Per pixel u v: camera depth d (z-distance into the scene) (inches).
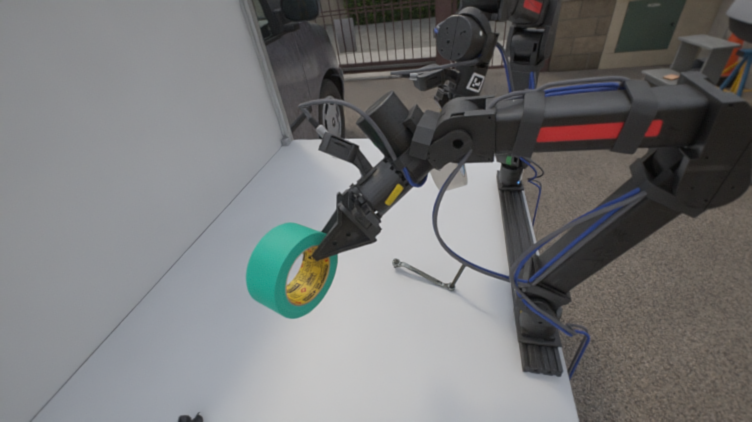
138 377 24.69
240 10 43.32
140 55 30.04
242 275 31.89
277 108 51.91
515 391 20.87
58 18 23.87
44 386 23.75
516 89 29.92
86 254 26.18
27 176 22.43
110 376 25.02
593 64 147.35
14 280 21.95
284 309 15.18
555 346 21.96
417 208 37.00
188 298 30.35
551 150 14.15
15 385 22.17
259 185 45.21
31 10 22.36
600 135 13.26
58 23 23.88
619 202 13.87
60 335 24.62
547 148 14.11
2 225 21.28
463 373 22.13
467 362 22.68
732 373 45.40
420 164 16.36
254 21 44.40
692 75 13.04
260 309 28.38
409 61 170.08
